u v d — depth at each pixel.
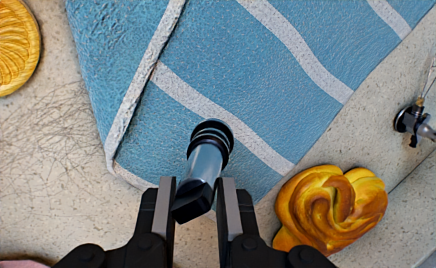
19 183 0.253
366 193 0.363
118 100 0.231
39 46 0.207
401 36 0.319
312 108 0.320
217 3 0.241
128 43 0.223
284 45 0.276
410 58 0.346
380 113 0.368
